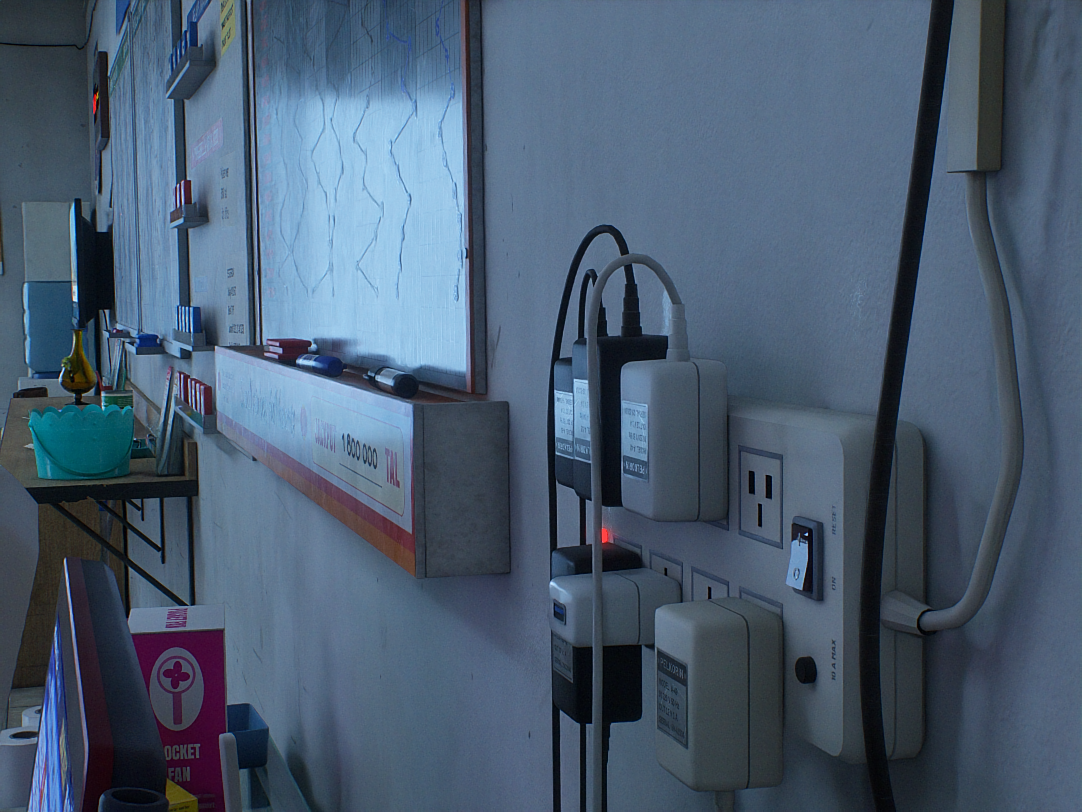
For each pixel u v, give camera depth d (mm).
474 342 1044
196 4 2629
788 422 561
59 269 7184
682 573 656
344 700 1595
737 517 602
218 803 1604
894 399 485
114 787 451
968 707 513
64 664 638
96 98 5884
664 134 741
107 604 677
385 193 1287
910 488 526
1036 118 468
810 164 604
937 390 524
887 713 529
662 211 747
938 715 531
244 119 2117
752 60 649
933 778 535
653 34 750
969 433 507
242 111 2119
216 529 2711
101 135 5710
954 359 514
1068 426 458
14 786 1656
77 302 5634
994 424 494
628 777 818
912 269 475
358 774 1537
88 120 7658
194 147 2744
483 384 1048
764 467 578
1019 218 477
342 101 1449
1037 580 475
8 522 1084
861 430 523
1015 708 488
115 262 5347
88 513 5516
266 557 2116
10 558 1054
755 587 589
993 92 480
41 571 5484
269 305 1947
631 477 621
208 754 1598
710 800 717
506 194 991
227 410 1946
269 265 1933
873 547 497
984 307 497
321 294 1590
